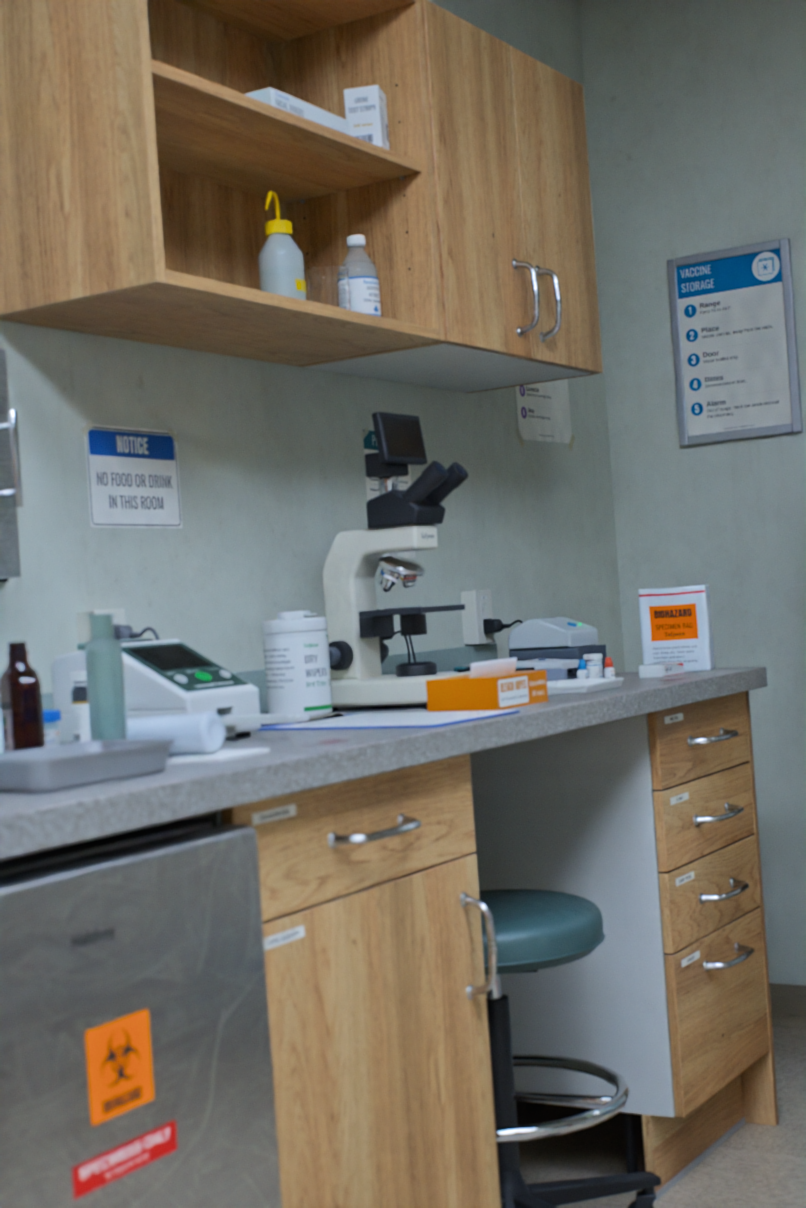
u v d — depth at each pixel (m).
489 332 2.961
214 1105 1.708
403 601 3.265
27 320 2.383
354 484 3.139
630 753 2.881
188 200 2.726
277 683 2.573
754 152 3.930
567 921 2.535
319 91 2.919
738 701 3.198
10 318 2.359
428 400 3.397
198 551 2.724
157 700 2.158
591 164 4.155
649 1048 2.880
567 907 2.598
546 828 2.973
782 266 3.886
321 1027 1.948
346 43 2.885
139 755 1.756
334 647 2.724
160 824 1.824
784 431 3.897
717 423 3.988
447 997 2.198
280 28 2.887
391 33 2.836
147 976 1.632
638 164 4.088
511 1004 3.023
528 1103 3.458
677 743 2.925
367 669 2.756
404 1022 2.103
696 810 2.981
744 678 3.121
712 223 3.991
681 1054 2.855
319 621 2.583
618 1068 2.913
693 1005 2.914
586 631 3.315
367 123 2.778
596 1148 3.174
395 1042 2.082
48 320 2.394
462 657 3.416
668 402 4.067
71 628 2.456
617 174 4.119
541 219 3.171
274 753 1.949
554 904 2.630
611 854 2.906
